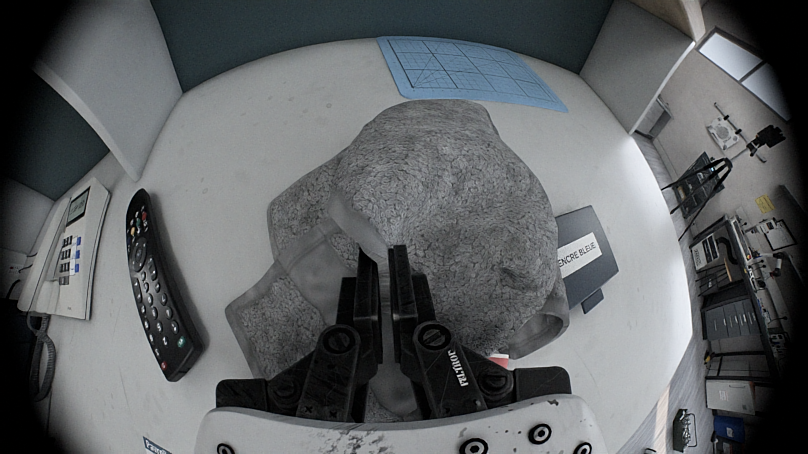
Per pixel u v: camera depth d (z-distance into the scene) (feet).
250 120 0.655
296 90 0.725
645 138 6.484
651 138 6.620
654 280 0.569
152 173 0.548
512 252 0.340
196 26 0.444
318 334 0.402
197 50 0.585
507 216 0.384
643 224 0.670
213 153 0.594
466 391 0.170
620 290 0.538
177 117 0.673
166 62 0.475
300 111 0.678
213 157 0.587
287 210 0.451
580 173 0.702
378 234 0.305
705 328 2.596
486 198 0.403
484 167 0.392
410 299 0.252
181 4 0.270
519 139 0.717
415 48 0.905
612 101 1.008
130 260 0.349
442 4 0.799
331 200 0.329
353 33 0.904
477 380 0.195
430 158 0.356
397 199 0.323
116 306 0.328
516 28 0.924
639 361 0.436
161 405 0.260
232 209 0.528
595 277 0.489
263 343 0.404
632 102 0.822
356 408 0.217
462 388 0.173
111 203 0.464
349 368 0.190
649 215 0.704
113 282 0.355
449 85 0.786
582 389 0.417
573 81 1.095
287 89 0.728
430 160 0.356
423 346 0.219
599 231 0.547
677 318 0.503
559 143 0.749
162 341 0.299
